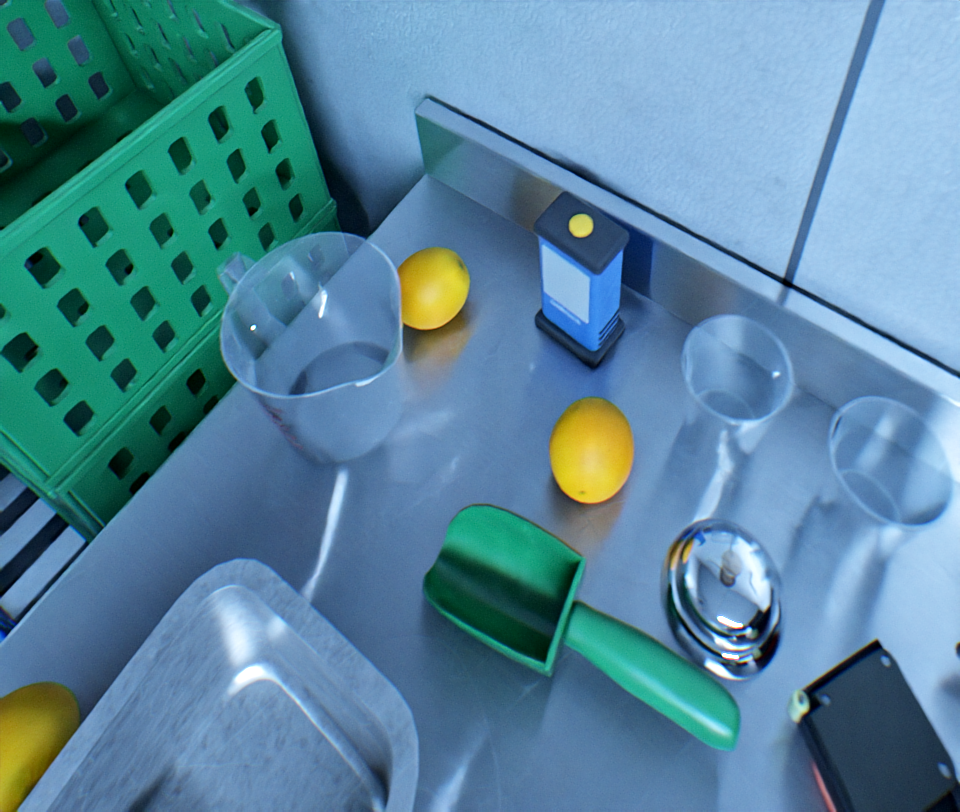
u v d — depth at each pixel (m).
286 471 0.706
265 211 0.886
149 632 0.643
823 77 0.569
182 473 0.708
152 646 0.553
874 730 0.567
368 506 0.687
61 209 0.671
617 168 0.764
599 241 0.673
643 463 0.707
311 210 0.953
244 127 0.811
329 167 1.124
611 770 0.590
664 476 0.700
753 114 0.626
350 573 0.658
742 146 0.654
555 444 0.668
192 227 0.804
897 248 0.628
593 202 0.762
